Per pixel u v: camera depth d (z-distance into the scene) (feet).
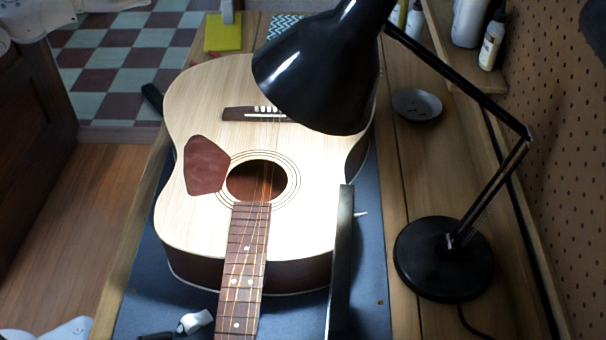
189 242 2.191
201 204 2.350
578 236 1.730
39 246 5.985
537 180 2.108
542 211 2.045
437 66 1.636
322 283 2.386
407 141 3.226
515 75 2.381
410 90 3.501
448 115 3.427
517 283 2.296
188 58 3.899
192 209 2.327
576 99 1.776
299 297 2.379
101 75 8.673
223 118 2.769
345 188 1.820
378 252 2.573
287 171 2.514
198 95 2.958
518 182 2.264
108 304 2.345
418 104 3.465
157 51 9.233
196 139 2.673
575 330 1.696
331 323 1.435
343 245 1.638
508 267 2.423
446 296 2.343
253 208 2.312
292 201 2.372
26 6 1.998
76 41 9.547
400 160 3.102
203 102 2.909
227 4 4.124
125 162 7.091
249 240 2.181
